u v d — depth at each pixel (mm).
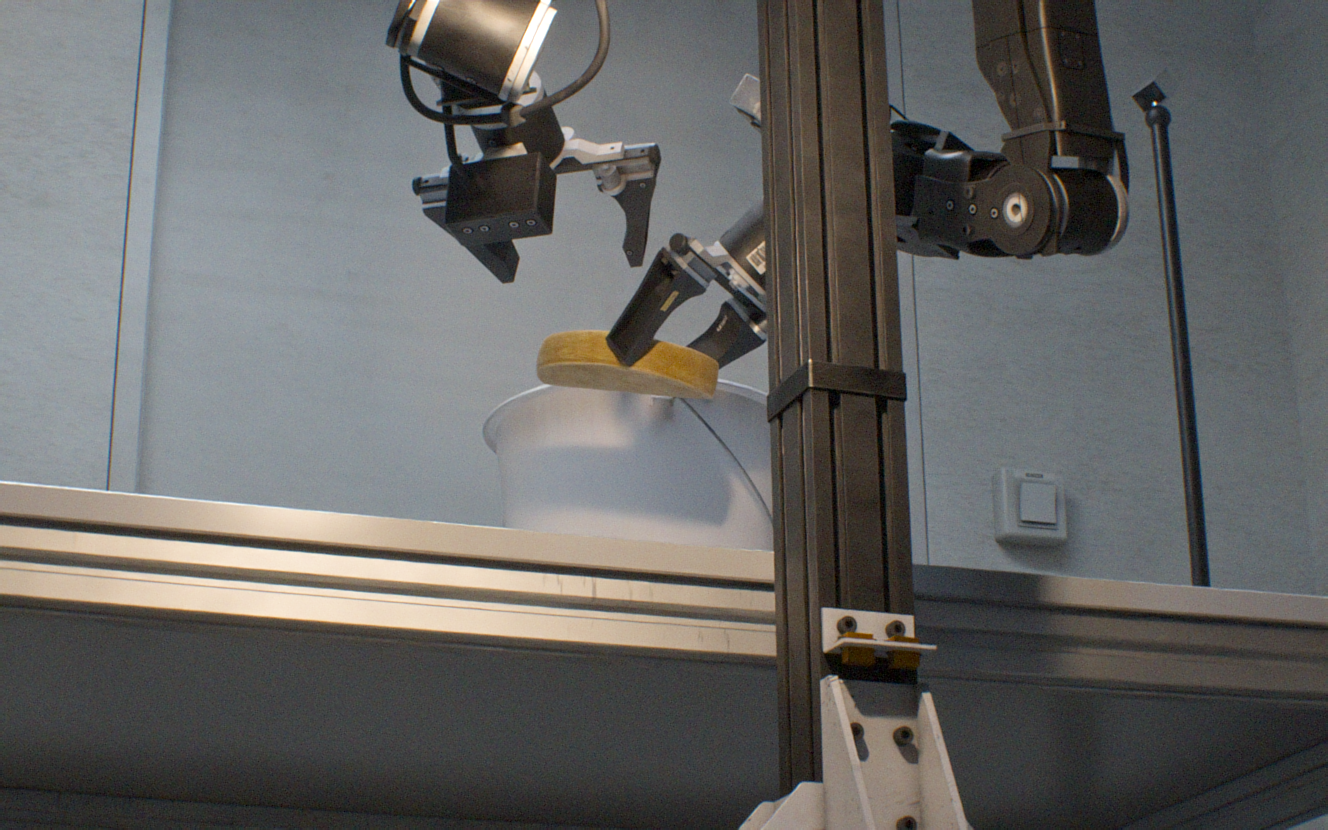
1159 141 2554
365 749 2082
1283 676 1744
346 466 2847
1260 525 3109
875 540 1399
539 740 2054
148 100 2800
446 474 2884
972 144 3159
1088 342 3115
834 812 1319
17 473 2602
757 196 3154
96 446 2642
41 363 2653
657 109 3149
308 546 1548
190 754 2100
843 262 1455
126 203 2749
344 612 1542
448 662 1815
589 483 2050
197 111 2936
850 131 1488
